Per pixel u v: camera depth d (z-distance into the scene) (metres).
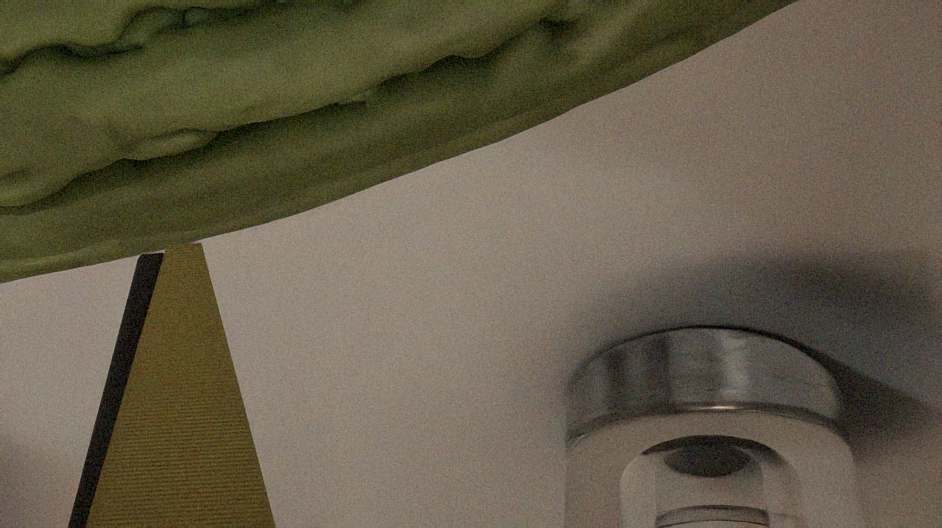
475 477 0.255
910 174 0.202
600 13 0.143
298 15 0.146
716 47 0.191
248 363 0.241
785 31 0.188
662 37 0.145
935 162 0.200
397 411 0.245
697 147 0.202
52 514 0.274
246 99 0.148
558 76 0.146
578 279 0.221
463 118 0.148
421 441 0.250
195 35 0.148
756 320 0.223
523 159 0.206
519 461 0.251
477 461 0.252
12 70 0.158
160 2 0.150
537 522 0.262
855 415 0.235
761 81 0.194
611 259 0.218
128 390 0.105
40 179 0.157
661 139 0.202
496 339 0.231
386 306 0.229
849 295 0.218
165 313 0.113
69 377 0.247
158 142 0.154
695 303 0.222
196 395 0.103
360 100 0.150
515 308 0.226
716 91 0.196
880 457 0.241
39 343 0.242
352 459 0.255
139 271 0.120
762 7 0.148
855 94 0.194
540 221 0.214
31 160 0.156
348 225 0.218
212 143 0.154
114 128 0.152
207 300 0.114
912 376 0.228
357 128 0.150
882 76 0.191
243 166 0.152
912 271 0.214
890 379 0.229
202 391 0.104
